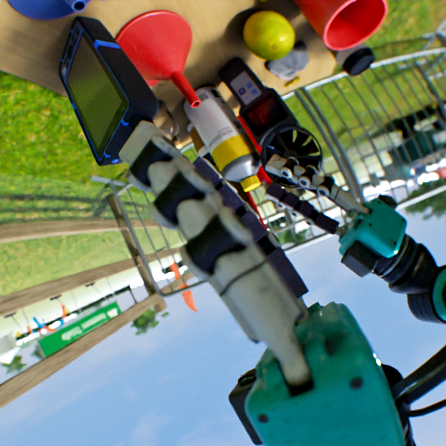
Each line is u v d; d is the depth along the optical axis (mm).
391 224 144
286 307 64
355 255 179
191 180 71
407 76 689
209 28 170
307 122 1673
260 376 82
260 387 72
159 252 2273
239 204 125
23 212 1479
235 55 229
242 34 184
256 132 278
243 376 114
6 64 133
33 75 167
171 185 76
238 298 70
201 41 193
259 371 83
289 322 63
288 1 114
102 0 104
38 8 80
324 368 53
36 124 776
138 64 187
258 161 313
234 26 168
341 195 175
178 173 74
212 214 72
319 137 2196
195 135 410
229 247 67
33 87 573
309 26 154
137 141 90
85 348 1160
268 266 65
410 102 1173
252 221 121
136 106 125
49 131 863
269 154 293
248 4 128
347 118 1674
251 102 258
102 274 1473
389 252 148
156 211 82
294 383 61
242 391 97
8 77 469
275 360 69
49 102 690
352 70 159
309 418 53
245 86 250
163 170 80
